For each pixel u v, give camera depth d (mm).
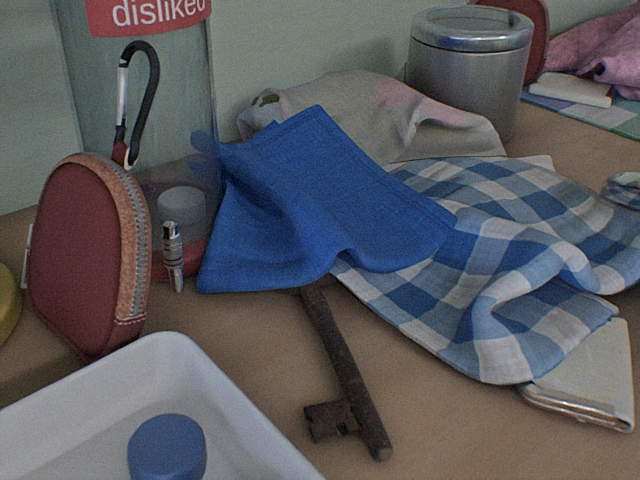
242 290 322
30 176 413
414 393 271
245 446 239
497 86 436
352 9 519
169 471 224
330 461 244
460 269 325
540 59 549
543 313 290
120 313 266
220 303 325
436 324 304
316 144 418
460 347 286
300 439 253
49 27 380
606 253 329
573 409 253
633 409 251
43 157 413
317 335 303
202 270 328
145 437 237
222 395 245
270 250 345
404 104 421
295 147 420
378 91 443
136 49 275
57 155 418
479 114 446
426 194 378
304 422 260
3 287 322
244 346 298
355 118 449
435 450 246
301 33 498
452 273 327
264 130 439
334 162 406
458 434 252
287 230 357
